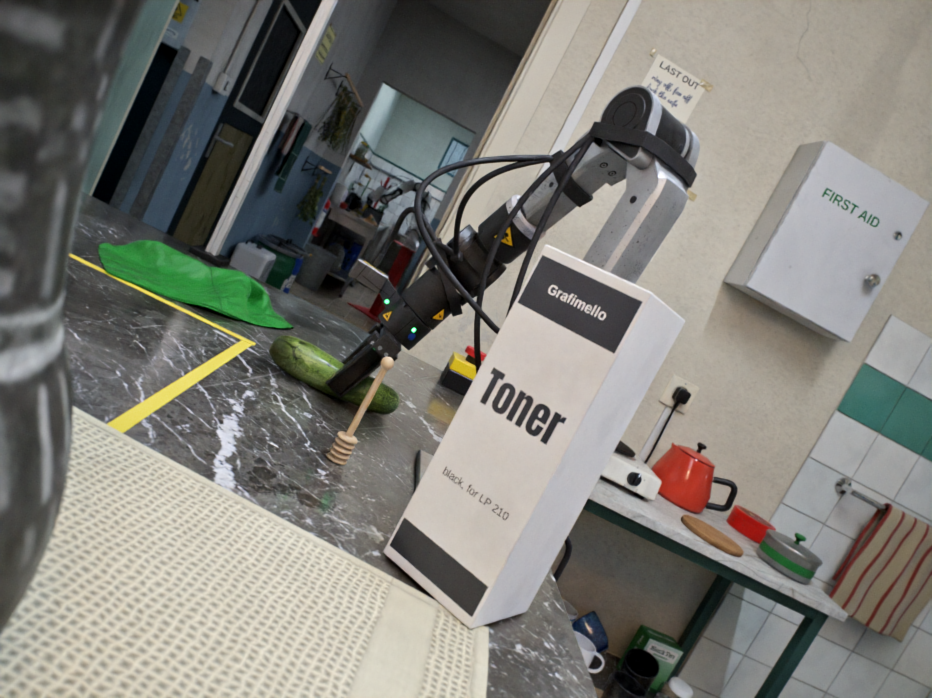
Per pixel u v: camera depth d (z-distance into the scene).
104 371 0.613
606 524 2.030
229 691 0.335
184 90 2.856
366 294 9.155
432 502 0.531
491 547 0.500
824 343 1.985
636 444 1.998
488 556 0.500
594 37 1.818
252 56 3.323
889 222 1.795
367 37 5.712
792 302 1.812
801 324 1.972
